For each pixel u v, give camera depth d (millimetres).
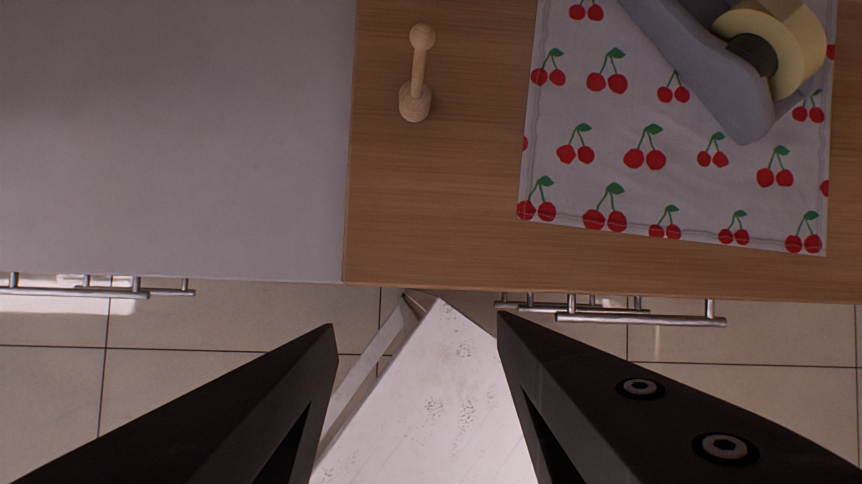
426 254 344
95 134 476
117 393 1160
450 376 382
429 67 354
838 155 377
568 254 353
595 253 355
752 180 368
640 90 366
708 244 363
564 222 354
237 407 71
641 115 364
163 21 489
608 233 357
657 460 52
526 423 93
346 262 339
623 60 366
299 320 1208
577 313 458
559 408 72
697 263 361
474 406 382
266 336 1199
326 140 494
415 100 325
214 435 63
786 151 372
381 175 346
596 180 358
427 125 351
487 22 360
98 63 481
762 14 306
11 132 469
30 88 473
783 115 354
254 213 483
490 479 379
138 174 476
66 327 1161
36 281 1163
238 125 488
